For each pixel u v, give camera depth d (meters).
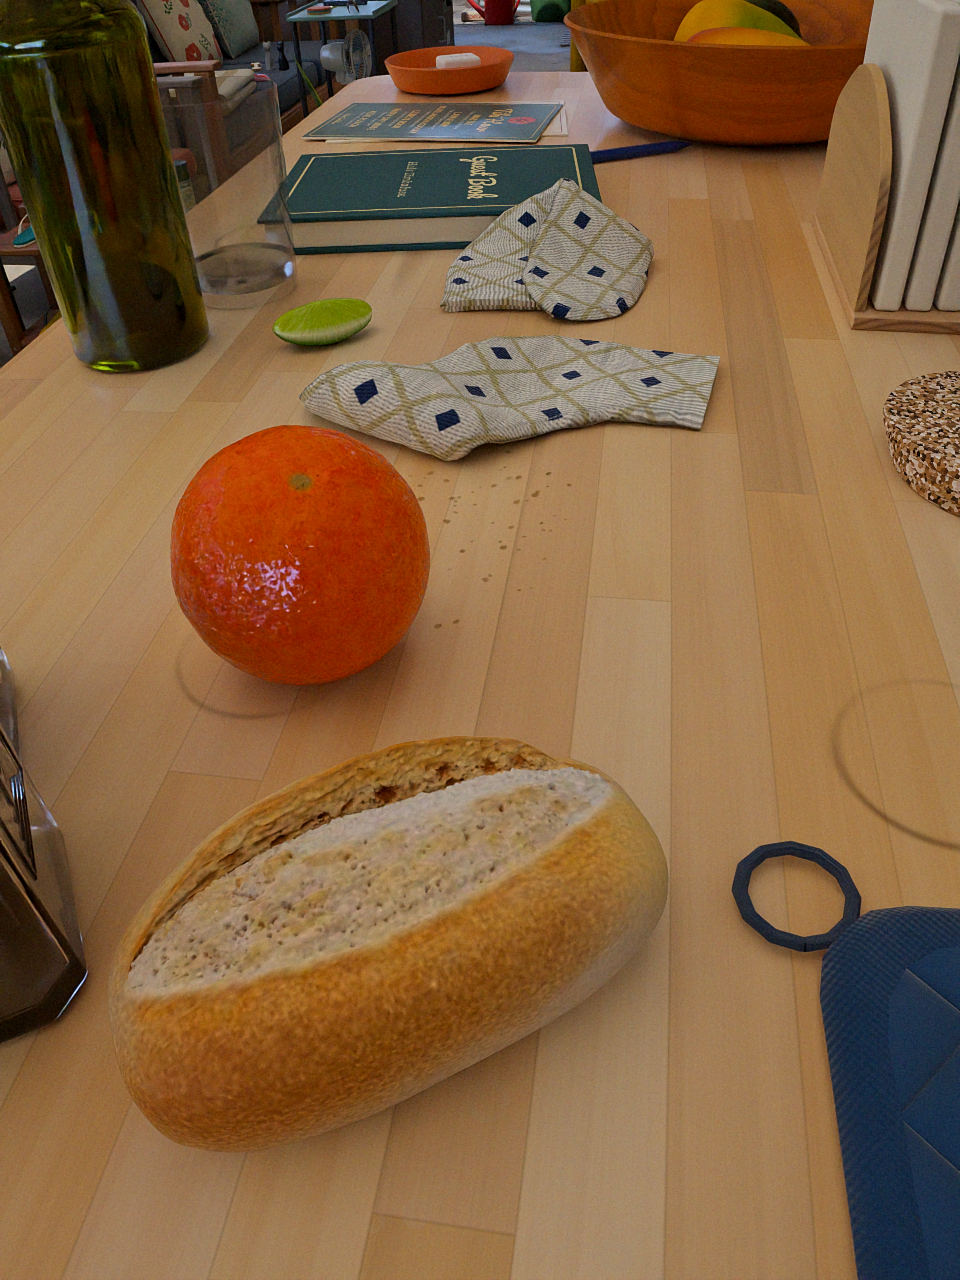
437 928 0.178
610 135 0.795
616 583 0.327
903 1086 0.186
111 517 0.372
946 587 0.319
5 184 2.619
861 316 0.473
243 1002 0.169
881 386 0.431
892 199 0.449
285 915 0.180
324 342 0.477
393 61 0.980
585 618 0.314
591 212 0.531
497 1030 0.182
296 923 0.178
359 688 0.293
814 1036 0.204
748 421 0.409
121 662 0.306
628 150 0.730
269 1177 0.186
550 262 0.518
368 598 0.253
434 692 0.290
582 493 0.371
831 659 0.294
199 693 0.294
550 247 0.521
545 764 0.215
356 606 0.252
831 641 0.301
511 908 0.182
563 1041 0.206
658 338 0.477
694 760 0.266
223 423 0.427
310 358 0.475
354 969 0.173
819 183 0.674
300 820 0.198
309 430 0.265
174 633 0.316
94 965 0.224
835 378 0.438
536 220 0.561
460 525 0.357
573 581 0.329
